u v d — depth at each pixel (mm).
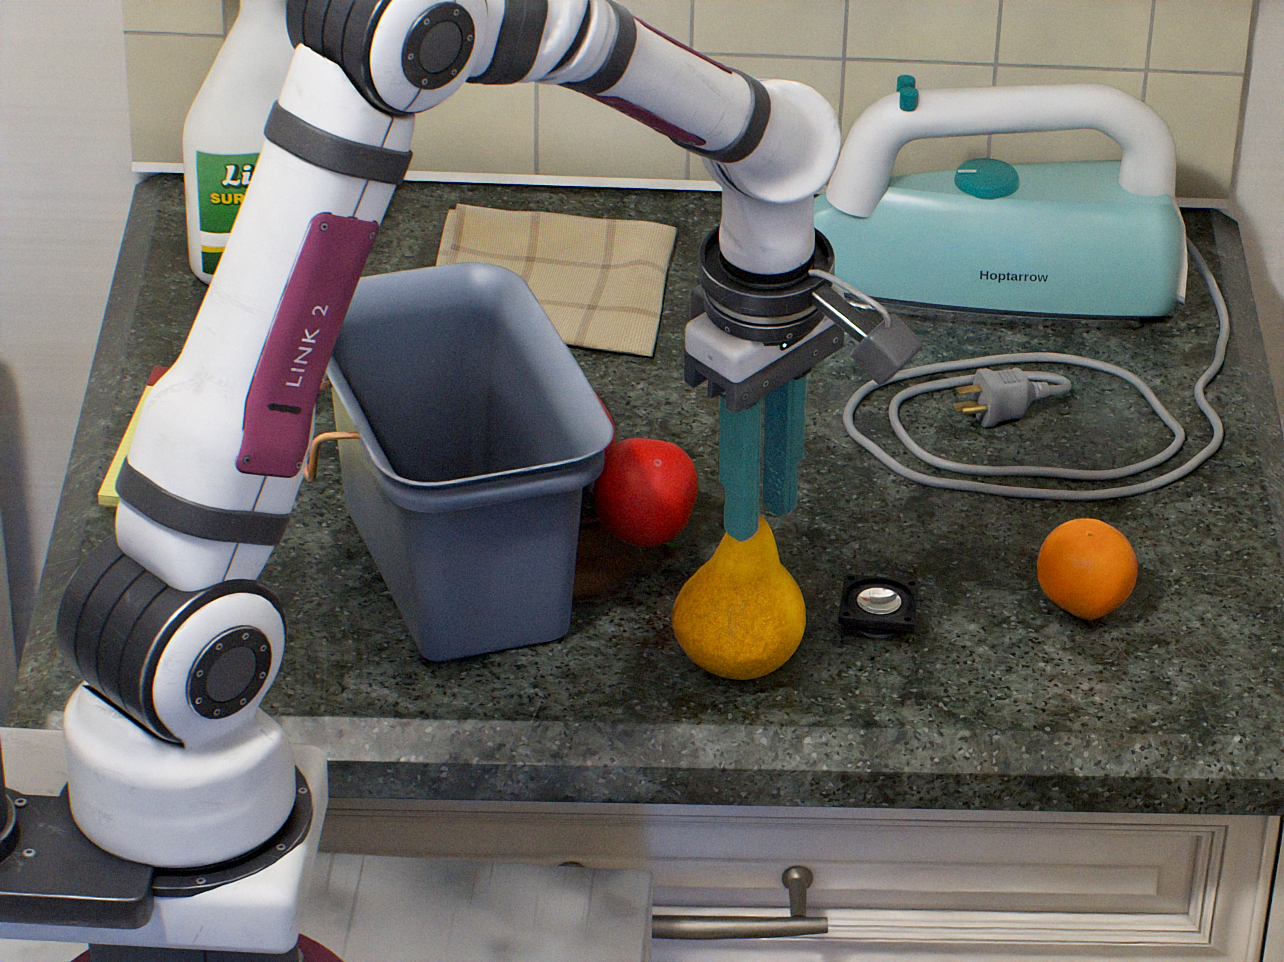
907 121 2408
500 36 1708
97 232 2569
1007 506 2301
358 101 1661
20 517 2702
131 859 1776
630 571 2217
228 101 2354
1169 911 2241
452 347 2218
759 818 2163
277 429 1707
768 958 2230
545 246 2487
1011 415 2367
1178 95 2552
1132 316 2472
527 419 2171
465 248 2479
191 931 1789
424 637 2118
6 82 2498
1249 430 2389
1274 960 2253
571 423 2110
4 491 2688
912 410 2377
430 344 2211
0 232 2564
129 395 2323
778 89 1892
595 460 2078
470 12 1671
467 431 2251
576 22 1736
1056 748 2124
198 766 1752
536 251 2483
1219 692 2168
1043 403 2395
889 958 2237
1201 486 2335
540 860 2172
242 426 1693
